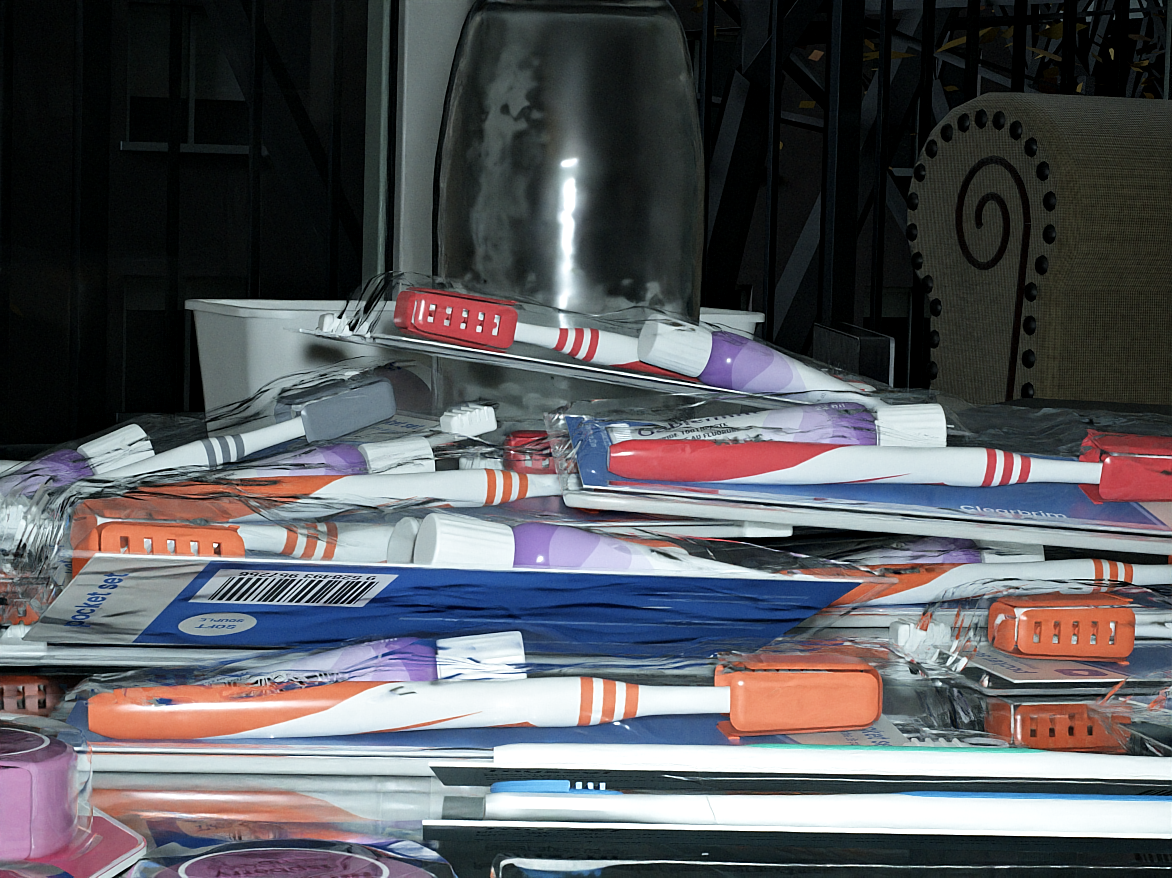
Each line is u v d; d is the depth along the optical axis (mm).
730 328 1436
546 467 966
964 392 1952
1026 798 533
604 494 880
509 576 683
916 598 906
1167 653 823
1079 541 1057
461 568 674
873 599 901
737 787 610
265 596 677
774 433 841
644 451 822
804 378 968
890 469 838
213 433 1407
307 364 1346
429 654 679
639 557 706
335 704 657
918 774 565
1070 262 1858
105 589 660
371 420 948
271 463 858
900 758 599
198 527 679
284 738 658
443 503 861
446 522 696
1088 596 805
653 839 552
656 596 711
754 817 531
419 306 938
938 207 1979
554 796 521
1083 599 798
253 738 657
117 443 921
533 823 514
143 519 736
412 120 2534
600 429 865
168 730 651
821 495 832
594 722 669
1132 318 1892
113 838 558
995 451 845
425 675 675
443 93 2544
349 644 720
